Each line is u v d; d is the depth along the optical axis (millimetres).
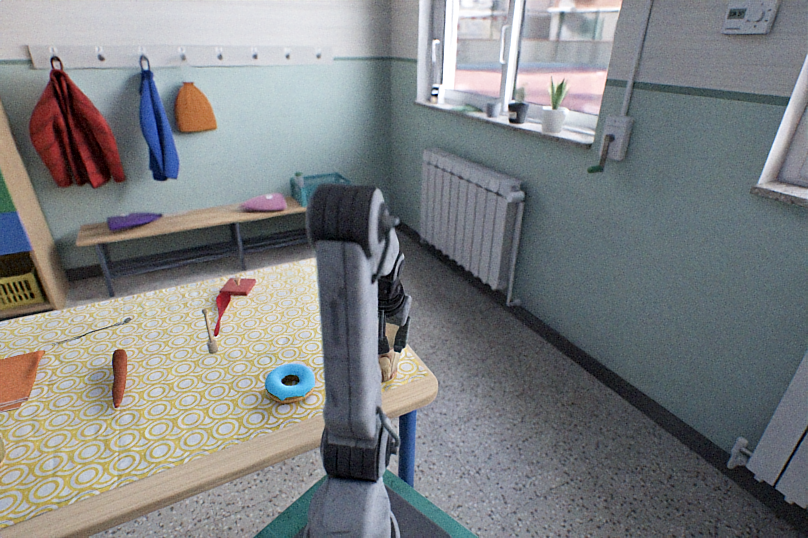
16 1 2116
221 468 736
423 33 2713
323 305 426
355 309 423
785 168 1320
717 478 1549
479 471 1561
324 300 423
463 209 2439
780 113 1227
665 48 1459
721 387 1523
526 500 1466
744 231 1364
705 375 1564
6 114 2224
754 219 1334
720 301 1468
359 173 3310
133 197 2680
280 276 1317
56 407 848
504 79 2284
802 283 1261
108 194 2613
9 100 2246
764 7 1188
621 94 1627
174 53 2470
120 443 777
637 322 1763
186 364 963
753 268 1363
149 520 1389
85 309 1147
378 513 532
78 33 2265
